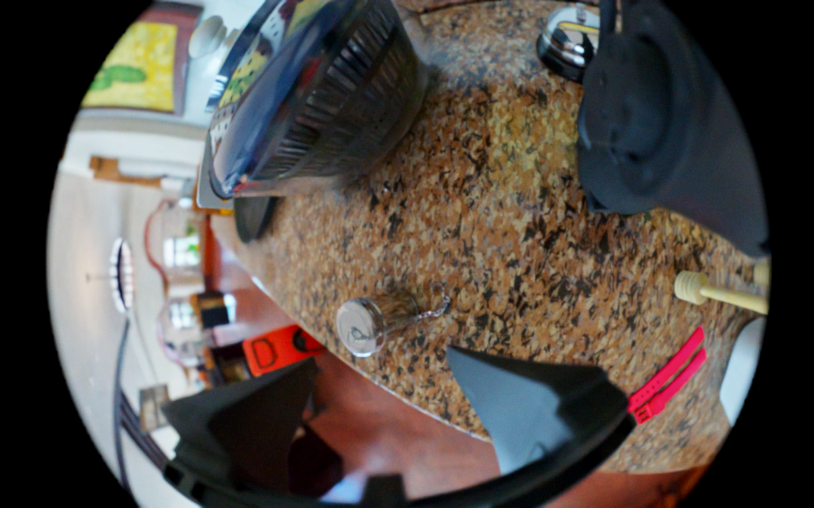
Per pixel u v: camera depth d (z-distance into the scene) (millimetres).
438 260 169
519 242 135
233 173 85
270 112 66
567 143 110
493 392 70
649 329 80
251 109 62
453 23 141
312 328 272
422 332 179
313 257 261
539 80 111
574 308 115
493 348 146
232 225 539
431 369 175
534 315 130
